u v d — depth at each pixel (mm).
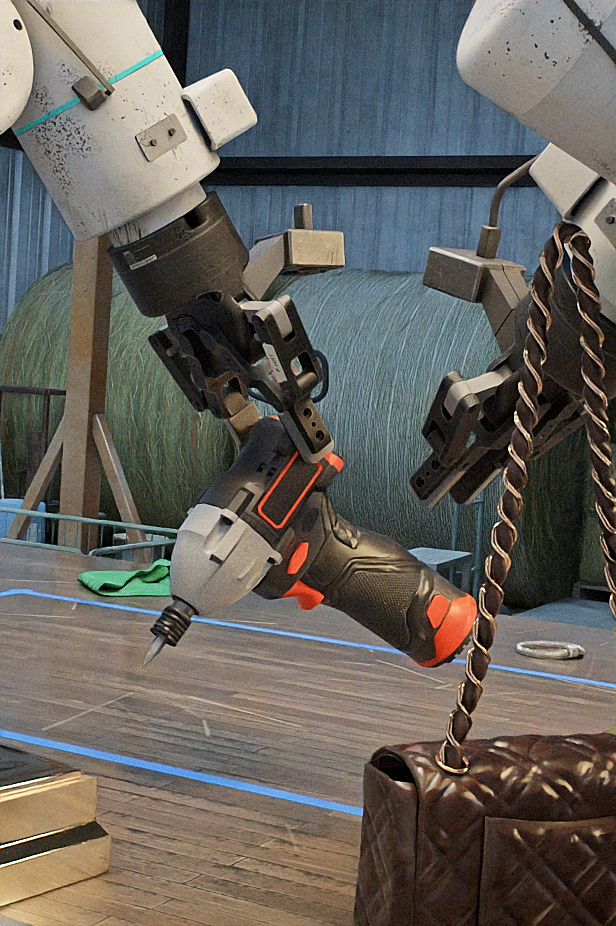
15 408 8303
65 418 4639
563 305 785
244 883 758
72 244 9511
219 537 893
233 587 894
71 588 1668
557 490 7600
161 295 873
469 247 9180
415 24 9306
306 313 7720
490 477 894
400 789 630
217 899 733
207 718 1103
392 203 9409
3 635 1369
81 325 4602
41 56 814
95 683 1195
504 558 640
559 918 648
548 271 636
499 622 1633
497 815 638
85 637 1386
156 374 7923
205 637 1427
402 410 7235
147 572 1725
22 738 1010
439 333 7321
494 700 1232
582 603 7409
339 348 7496
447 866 632
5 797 711
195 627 1477
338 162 9352
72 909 706
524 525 7205
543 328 640
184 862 783
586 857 650
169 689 1191
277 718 1118
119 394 8012
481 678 642
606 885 655
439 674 1325
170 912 711
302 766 988
